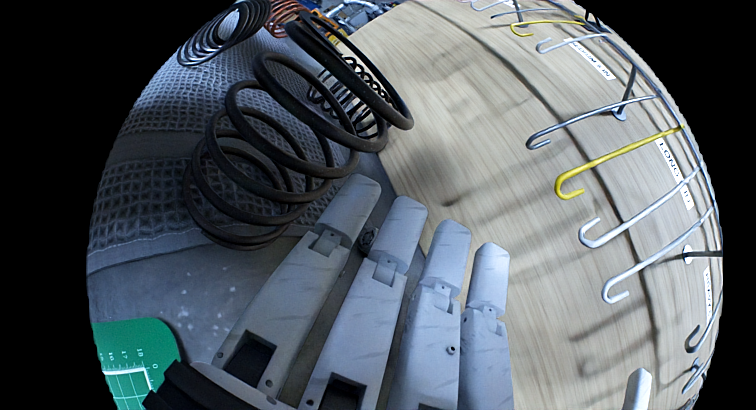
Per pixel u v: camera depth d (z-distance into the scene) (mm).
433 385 54
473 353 69
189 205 88
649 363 200
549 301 275
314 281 60
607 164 225
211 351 84
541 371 279
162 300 70
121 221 52
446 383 56
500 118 286
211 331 88
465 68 299
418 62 334
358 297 63
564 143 250
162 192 78
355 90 62
